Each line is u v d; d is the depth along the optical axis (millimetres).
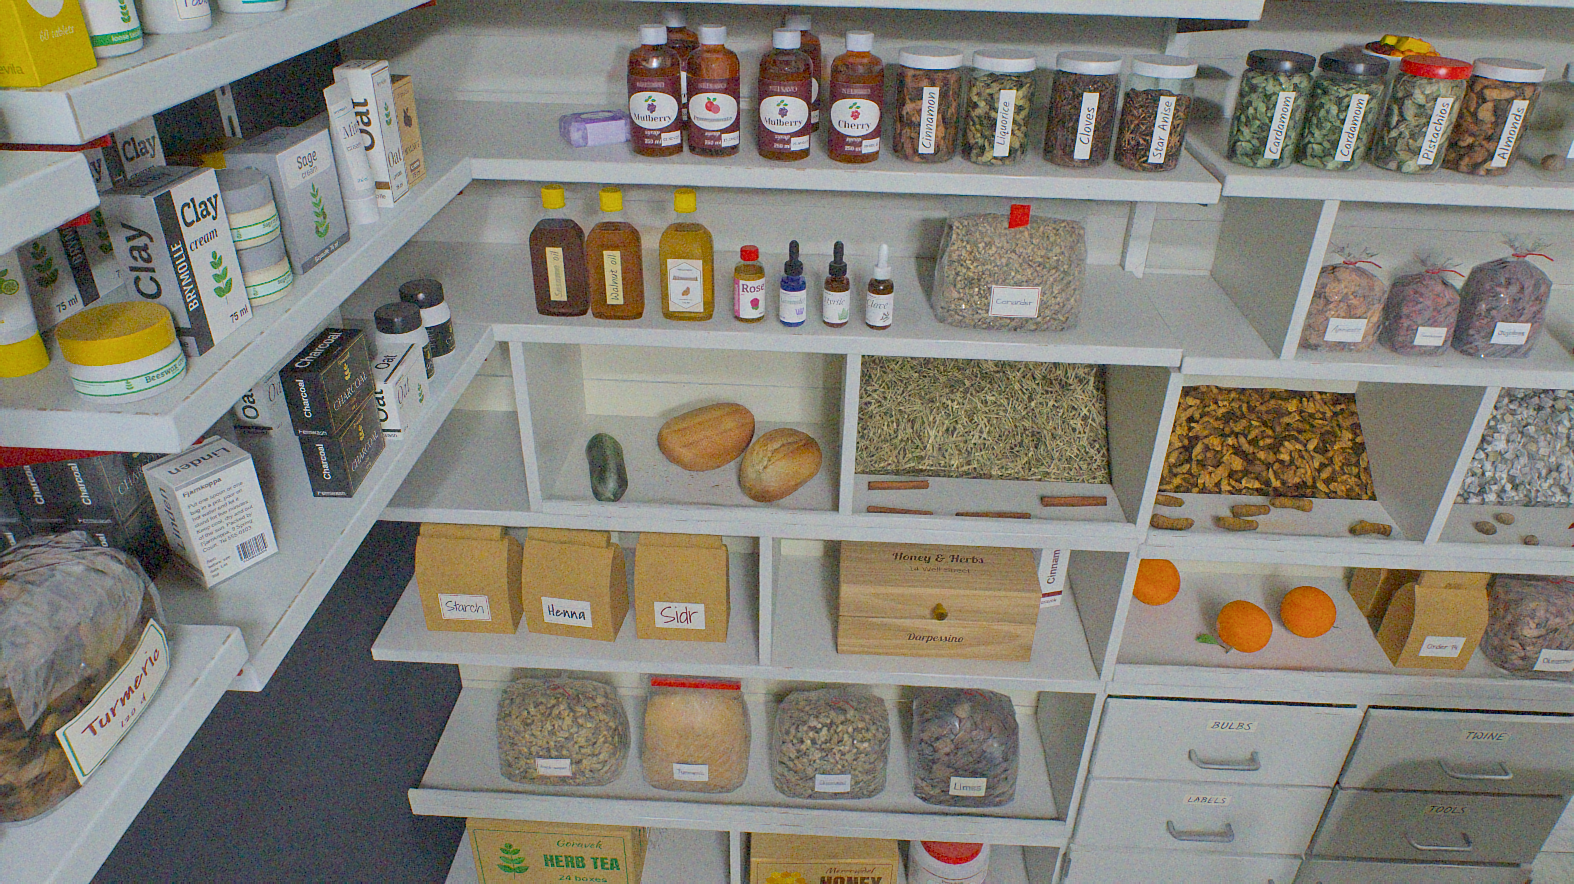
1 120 554
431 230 1544
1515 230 1472
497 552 1571
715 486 1515
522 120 1349
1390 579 1664
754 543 1815
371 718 1620
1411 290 1272
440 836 1946
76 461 757
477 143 1248
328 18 828
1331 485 1536
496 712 1966
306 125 1308
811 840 1886
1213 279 1510
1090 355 1286
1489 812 1649
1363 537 1455
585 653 1593
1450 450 1361
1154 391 1361
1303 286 1232
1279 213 1297
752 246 1285
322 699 1454
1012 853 2046
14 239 490
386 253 958
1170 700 1688
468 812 1778
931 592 1535
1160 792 1655
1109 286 1451
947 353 1293
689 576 1566
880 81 1161
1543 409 1542
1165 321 1375
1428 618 1552
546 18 1383
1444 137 1158
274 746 1326
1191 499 1530
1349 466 1551
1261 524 1477
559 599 1579
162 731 621
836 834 1765
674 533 1560
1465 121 1171
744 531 1447
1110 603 1525
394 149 999
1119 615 1500
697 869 1999
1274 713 1557
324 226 878
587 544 1556
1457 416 1348
